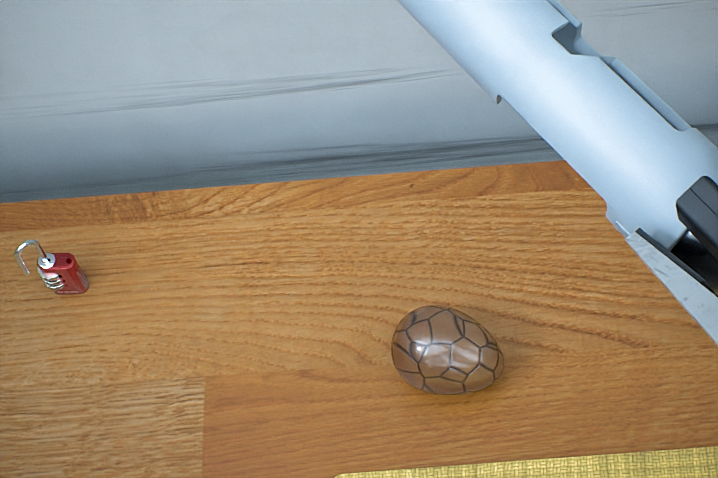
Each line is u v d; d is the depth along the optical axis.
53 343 0.987
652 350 0.940
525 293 0.964
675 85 1.008
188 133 1.041
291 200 1.009
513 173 0.999
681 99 1.019
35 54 0.972
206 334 0.977
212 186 1.090
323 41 0.967
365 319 0.969
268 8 0.941
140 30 0.956
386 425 0.940
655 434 0.919
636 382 0.933
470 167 1.004
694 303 0.540
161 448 0.950
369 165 1.073
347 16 0.948
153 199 1.021
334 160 1.068
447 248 0.983
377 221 0.996
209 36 0.961
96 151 1.055
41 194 1.095
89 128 1.034
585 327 0.951
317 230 0.998
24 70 0.985
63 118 1.025
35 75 0.989
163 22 0.950
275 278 0.988
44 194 1.095
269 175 1.081
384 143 1.053
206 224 1.009
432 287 0.973
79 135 1.040
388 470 0.926
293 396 0.954
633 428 0.922
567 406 0.932
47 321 0.994
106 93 1.005
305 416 0.948
